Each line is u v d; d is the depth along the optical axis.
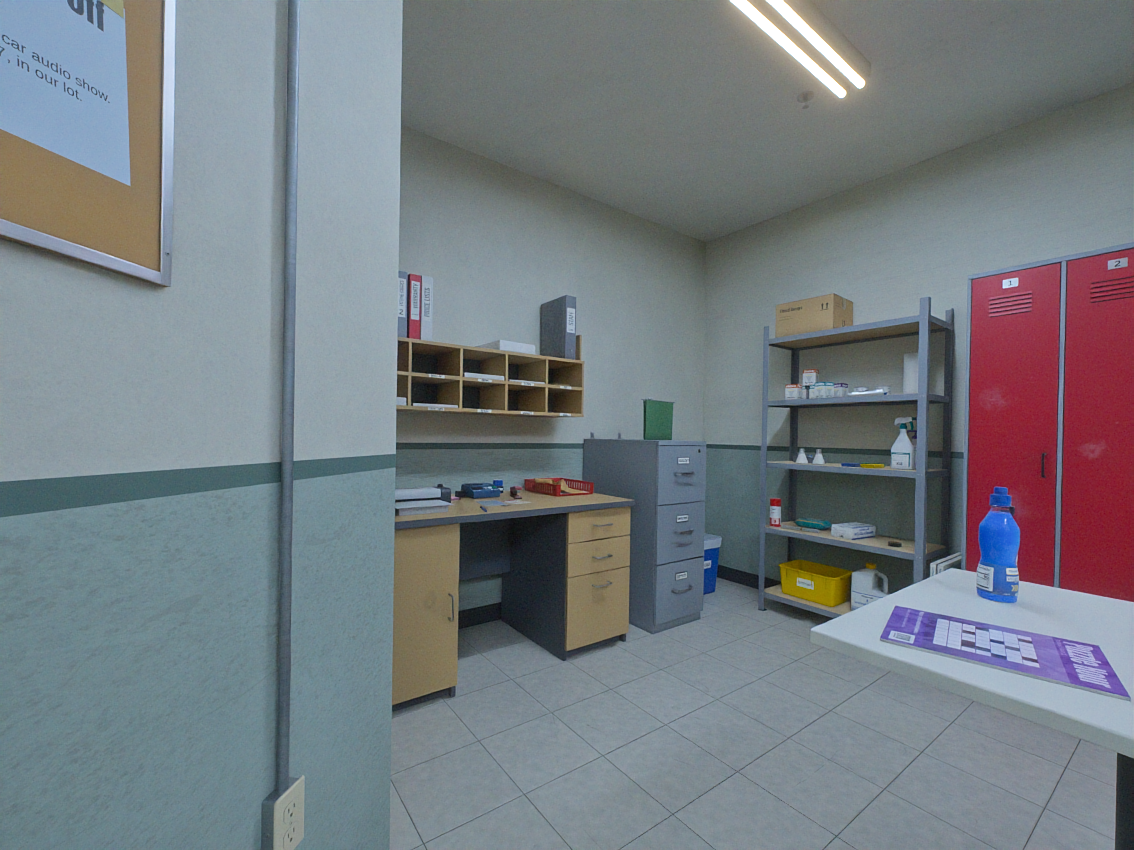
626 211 3.329
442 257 2.567
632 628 2.702
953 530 2.540
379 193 1.123
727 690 2.059
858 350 2.922
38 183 0.489
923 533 2.338
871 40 1.868
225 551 0.728
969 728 1.816
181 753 0.664
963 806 1.428
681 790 1.473
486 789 1.463
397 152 1.199
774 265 3.365
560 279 3.016
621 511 2.471
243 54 0.744
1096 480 1.825
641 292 3.428
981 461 2.097
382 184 1.134
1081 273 1.862
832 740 1.730
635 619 2.729
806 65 1.871
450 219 2.590
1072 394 1.878
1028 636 0.815
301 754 0.899
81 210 0.526
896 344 2.760
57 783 0.524
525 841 1.279
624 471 2.814
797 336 2.853
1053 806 1.434
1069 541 1.880
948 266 2.569
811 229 3.160
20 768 0.492
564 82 2.119
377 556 1.142
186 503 0.665
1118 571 1.778
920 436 2.352
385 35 1.136
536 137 2.515
